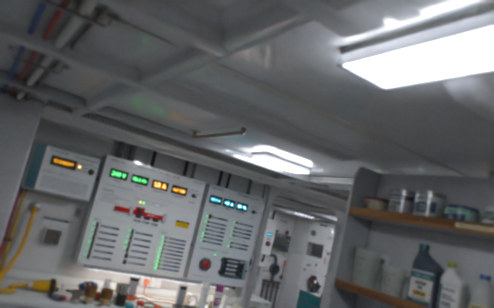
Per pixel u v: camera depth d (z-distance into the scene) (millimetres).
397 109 1207
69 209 3077
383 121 1344
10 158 2353
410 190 1871
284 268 8439
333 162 2198
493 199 1569
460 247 1622
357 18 714
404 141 1509
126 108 2088
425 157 1653
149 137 2626
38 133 2972
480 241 1567
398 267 1817
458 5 678
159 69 1262
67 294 2809
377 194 2013
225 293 3740
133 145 3241
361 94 1159
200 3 869
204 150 2843
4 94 2338
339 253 1894
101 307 2693
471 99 911
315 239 7985
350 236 1925
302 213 6839
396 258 1837
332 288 1873
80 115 2351
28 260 2940
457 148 1441
